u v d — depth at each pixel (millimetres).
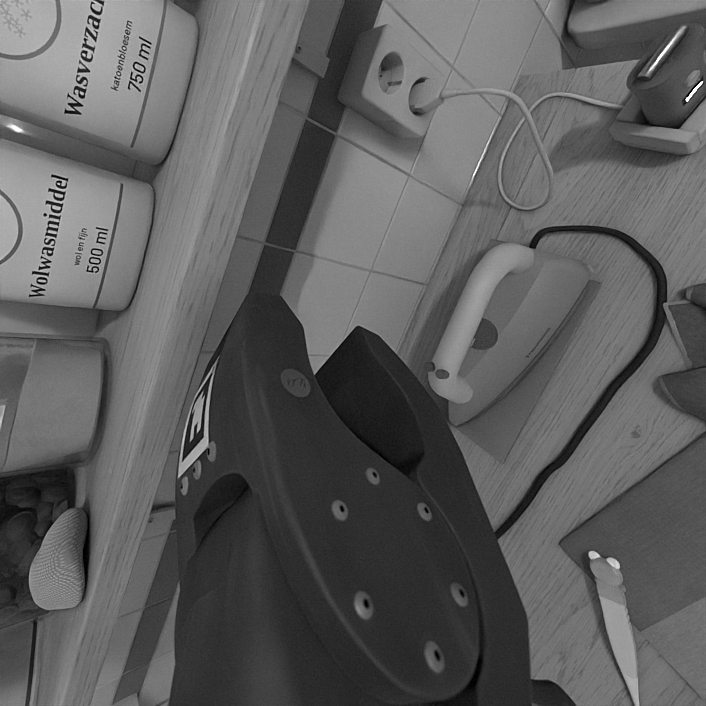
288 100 351
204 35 175
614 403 376
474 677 66
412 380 137
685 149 347
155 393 153
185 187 158
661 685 320
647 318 366
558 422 413
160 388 153
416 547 79
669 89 306
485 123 521
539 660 391
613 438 372
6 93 151
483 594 77
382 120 395
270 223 392
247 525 80
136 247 196
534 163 481
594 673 355
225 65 140
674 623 317
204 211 136
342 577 67
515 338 405
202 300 149
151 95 173
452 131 490
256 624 66
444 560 80
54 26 146
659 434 346
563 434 407
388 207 477
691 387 323
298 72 346
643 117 370
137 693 575
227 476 104
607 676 348
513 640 73
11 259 167
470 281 386
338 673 65
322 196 414
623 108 375
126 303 208
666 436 342
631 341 373
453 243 559
